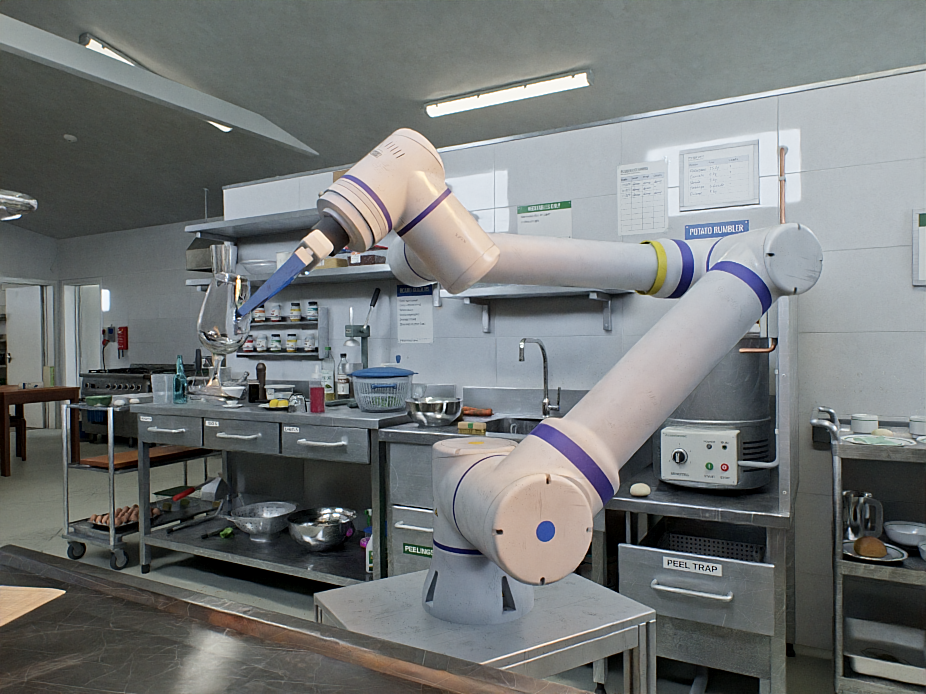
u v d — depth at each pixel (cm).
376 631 107.1
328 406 321.4
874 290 238.6
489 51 423.7
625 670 115.3
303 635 75.0
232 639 77.2
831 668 238.4
